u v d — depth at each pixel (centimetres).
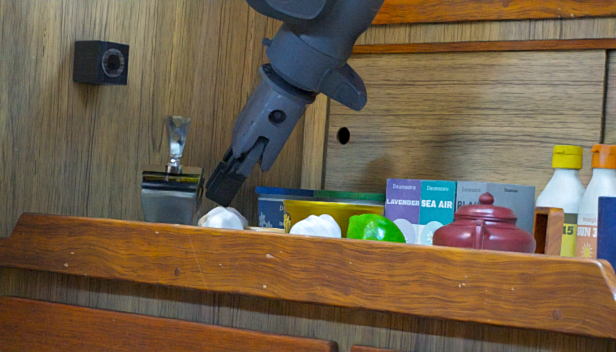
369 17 201.0
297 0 196.1
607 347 144.6
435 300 154.0
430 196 209.3
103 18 215.6
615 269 154.9
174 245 178.7
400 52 229.5
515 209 202.9
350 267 161.3
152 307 185.1
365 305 159.8
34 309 196.7
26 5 207.3
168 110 223.7
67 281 195.5
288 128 204.7
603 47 207.0
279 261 167.9
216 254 174.2
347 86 204.2
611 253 155.2
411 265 156.1
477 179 219.8
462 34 222.1
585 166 208.4
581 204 194.9
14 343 199.0
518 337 151.1
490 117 218.9
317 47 200.9
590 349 145.8
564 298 144.3
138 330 183.9
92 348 189.1
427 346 158.2
